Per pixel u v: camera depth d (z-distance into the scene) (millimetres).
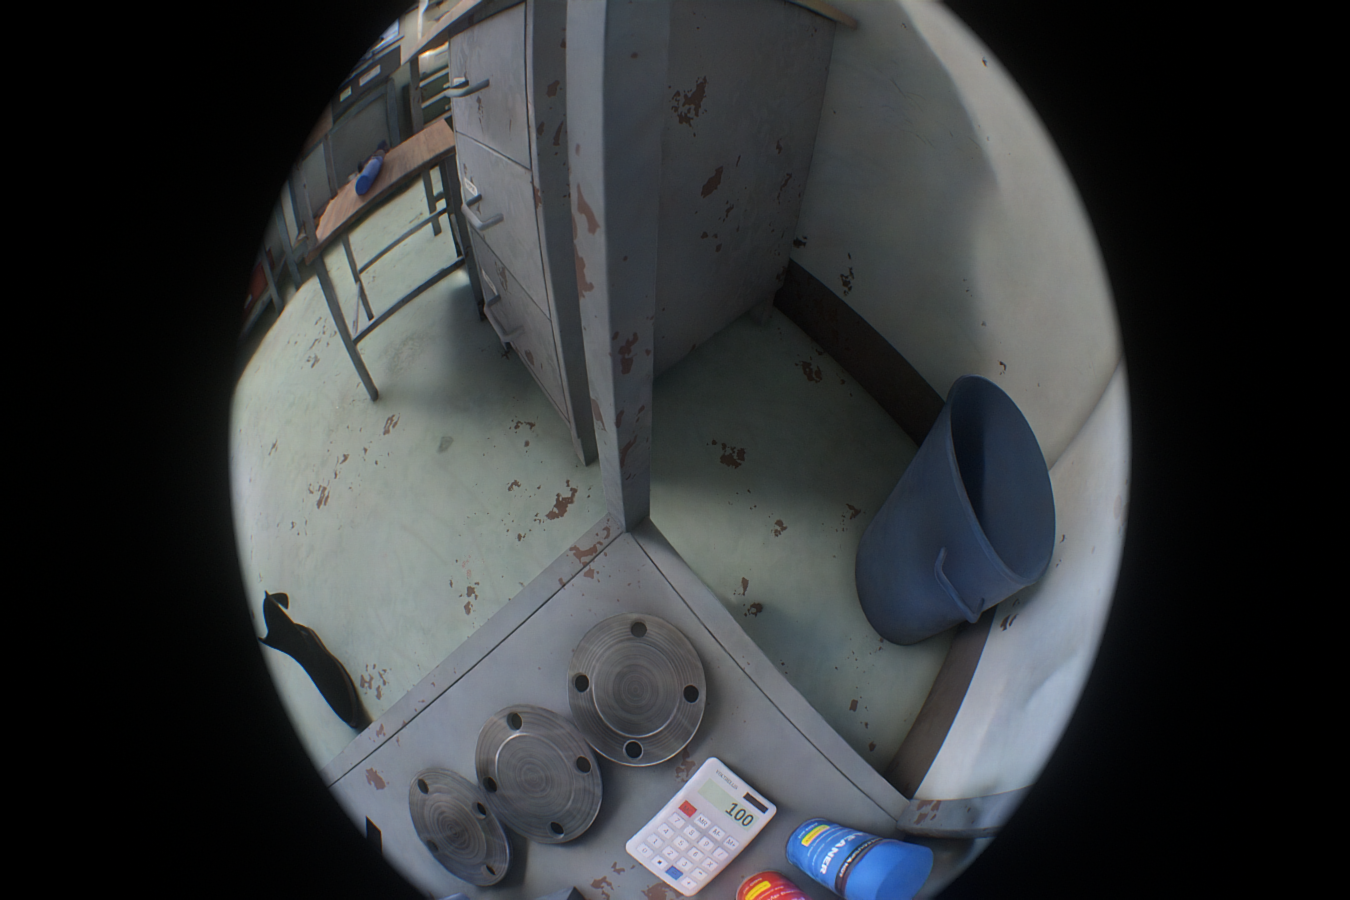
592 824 308
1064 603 278
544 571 450
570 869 271
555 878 259
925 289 666
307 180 997
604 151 166
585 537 476
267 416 732
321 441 728
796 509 765
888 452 849
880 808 316
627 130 165
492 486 735
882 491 797
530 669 392
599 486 757
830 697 589
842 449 841
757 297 870
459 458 757
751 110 481
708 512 750
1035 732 191
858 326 862
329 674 412
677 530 728
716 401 874
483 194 504
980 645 497
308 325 965
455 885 205
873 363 876
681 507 750
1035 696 239
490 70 298
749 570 700
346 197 542
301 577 536
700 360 928
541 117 294
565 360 546
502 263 581
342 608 544
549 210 379
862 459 833
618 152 171
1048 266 372
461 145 492
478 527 691
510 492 733
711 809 317
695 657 402
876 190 640
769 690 402
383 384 836
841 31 452
